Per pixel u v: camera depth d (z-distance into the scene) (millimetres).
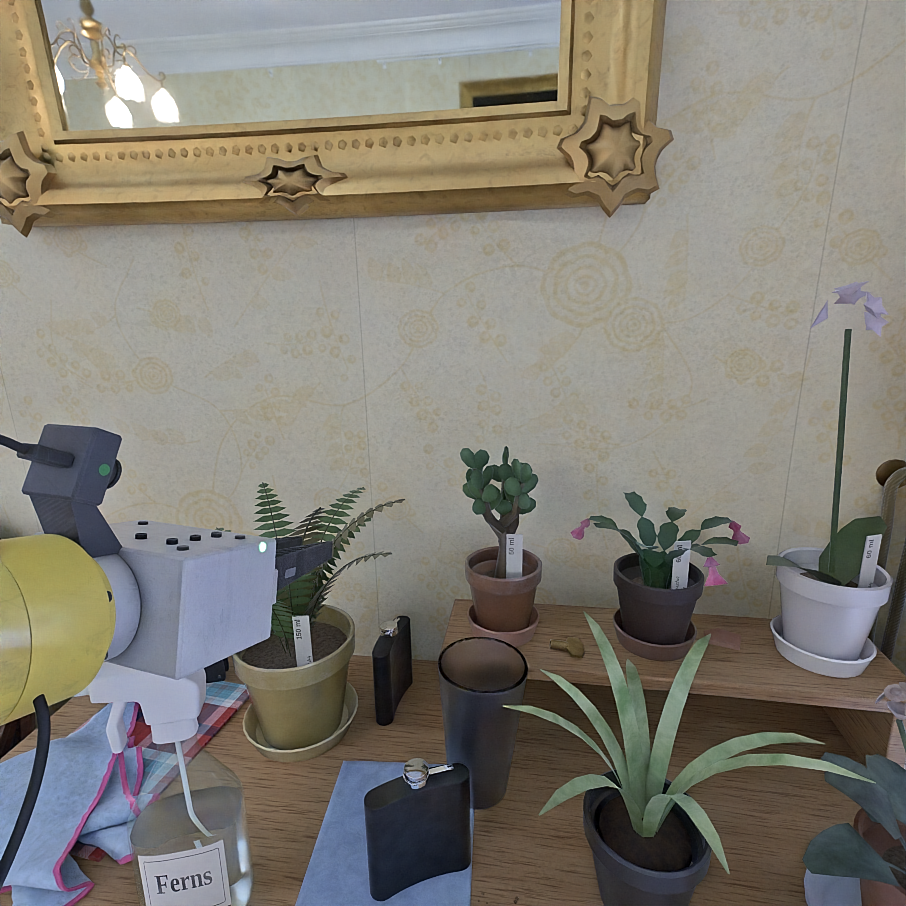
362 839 552
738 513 720
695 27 595
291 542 471
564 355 700
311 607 648
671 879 431
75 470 270
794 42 587
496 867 526
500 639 652
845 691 584
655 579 635
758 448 695
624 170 585
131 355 786
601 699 735
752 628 692
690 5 591
